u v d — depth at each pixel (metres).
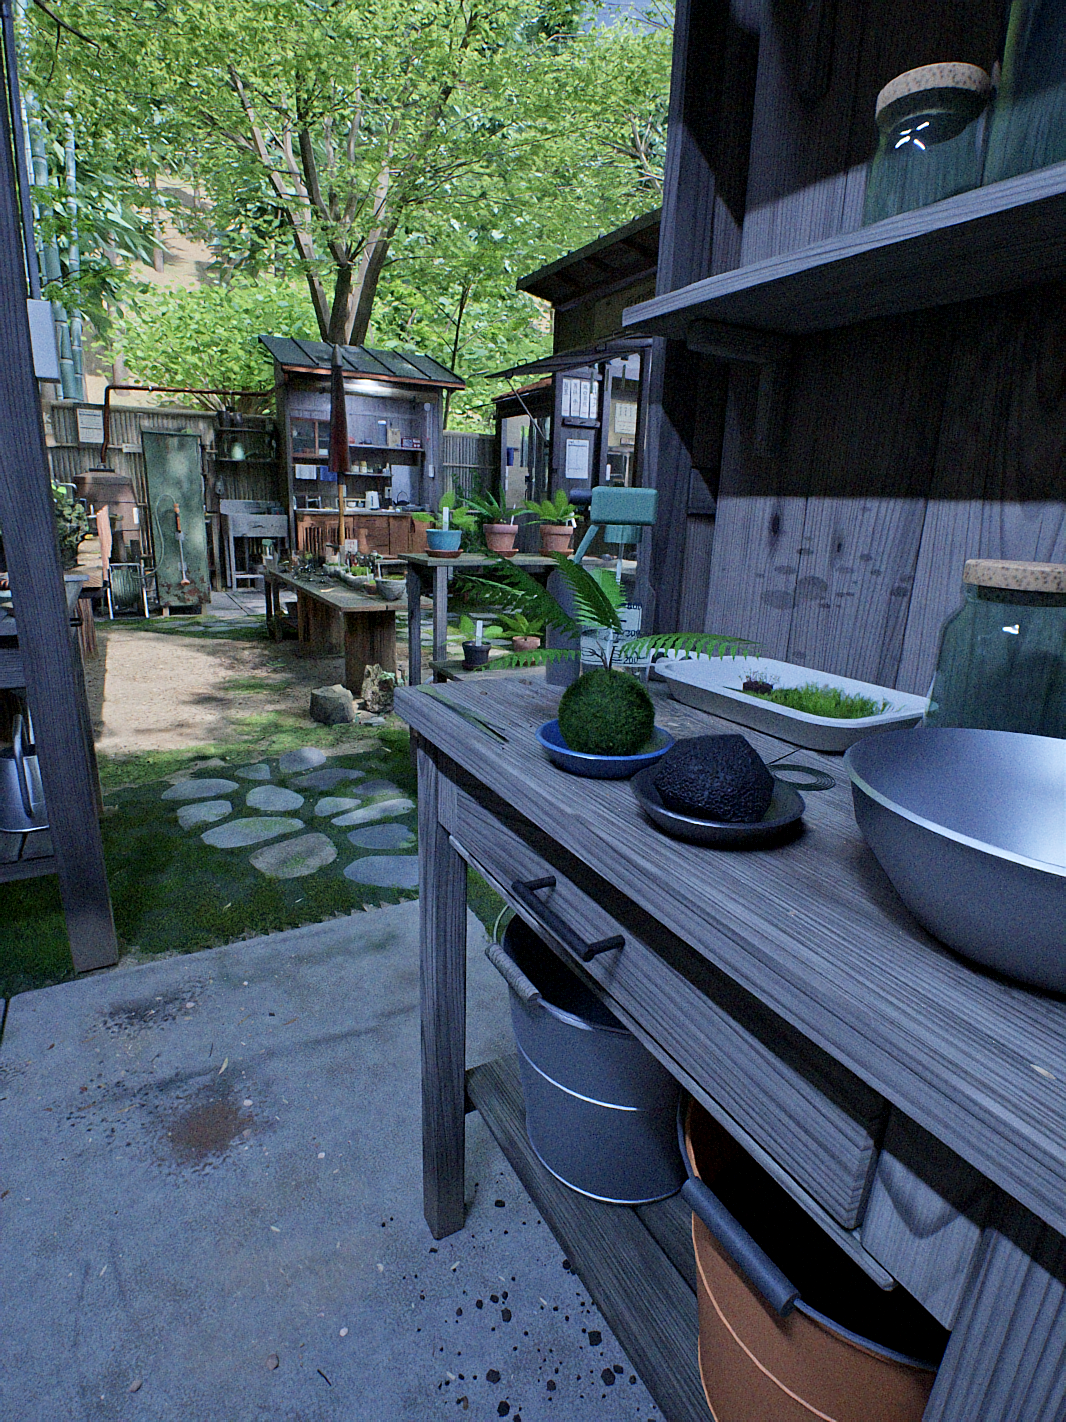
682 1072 0.445
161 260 39.634
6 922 1.620
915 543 0.701
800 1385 0.452
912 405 0.687
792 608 0.845
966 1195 0.285
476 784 0.671
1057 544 0.592
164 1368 0.791
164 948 1.555
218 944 1.586
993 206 0.452
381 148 5.311
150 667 4.075
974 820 0.419
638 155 8.892
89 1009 1.360
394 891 1.824
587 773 0.534
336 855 1.992
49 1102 1.144
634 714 0.531
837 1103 0.337
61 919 1.626
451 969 0.842
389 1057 1.276
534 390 7.862
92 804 1.394
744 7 0.784
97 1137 1.085
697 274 0.835
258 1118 1.136
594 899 0.510
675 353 0.849
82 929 1.441
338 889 1.819
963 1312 0.284
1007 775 0.423
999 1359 0.271
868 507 0.741
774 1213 0.602
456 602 7.042
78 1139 1.080
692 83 0.769
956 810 0.422
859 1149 0.328
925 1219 0.303
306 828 2.155
